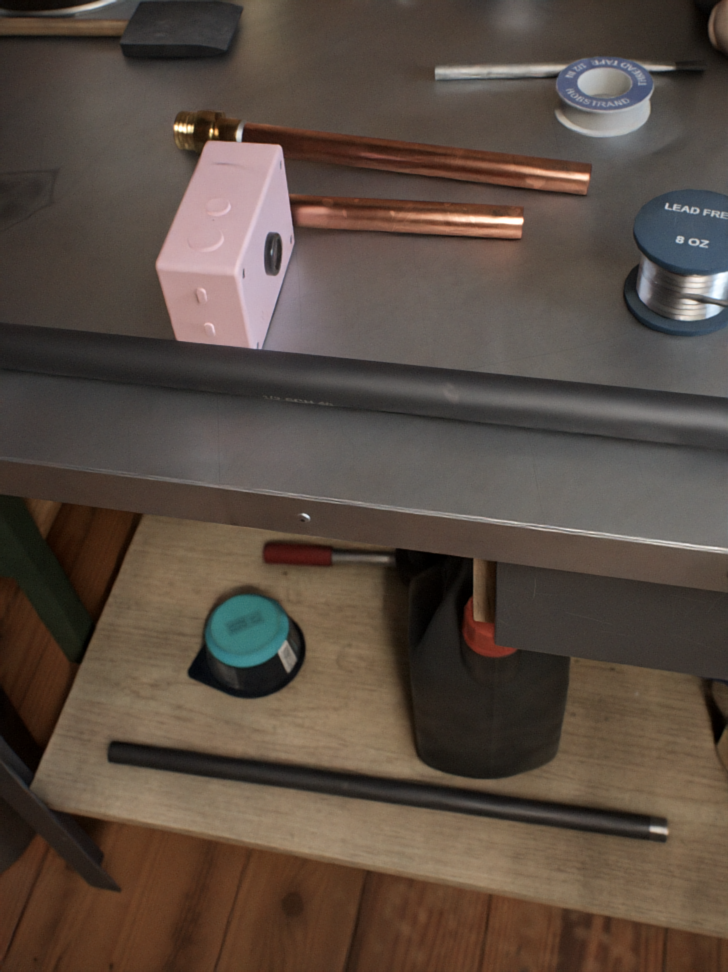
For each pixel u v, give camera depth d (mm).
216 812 985
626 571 430
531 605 509
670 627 499
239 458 452
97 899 1199
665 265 448
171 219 550
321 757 1009
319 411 464
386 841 957
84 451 460
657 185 538
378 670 1059
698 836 940
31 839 1237
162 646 1094
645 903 909
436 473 439
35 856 1234
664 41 614
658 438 431
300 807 982
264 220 468
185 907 1187
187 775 1008
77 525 1516
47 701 1352
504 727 876
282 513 449
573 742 1000
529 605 509
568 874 928
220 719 1040
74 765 1023
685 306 468
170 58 641
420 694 868
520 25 635
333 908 1175
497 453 443
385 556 1115
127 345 468
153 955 1159
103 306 514
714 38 589
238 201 461
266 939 1160
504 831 955
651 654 523
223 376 460
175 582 1139
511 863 938
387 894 1180
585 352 473
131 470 452
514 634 535
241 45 644
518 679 830
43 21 657
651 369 465
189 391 477
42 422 472
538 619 518
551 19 637
